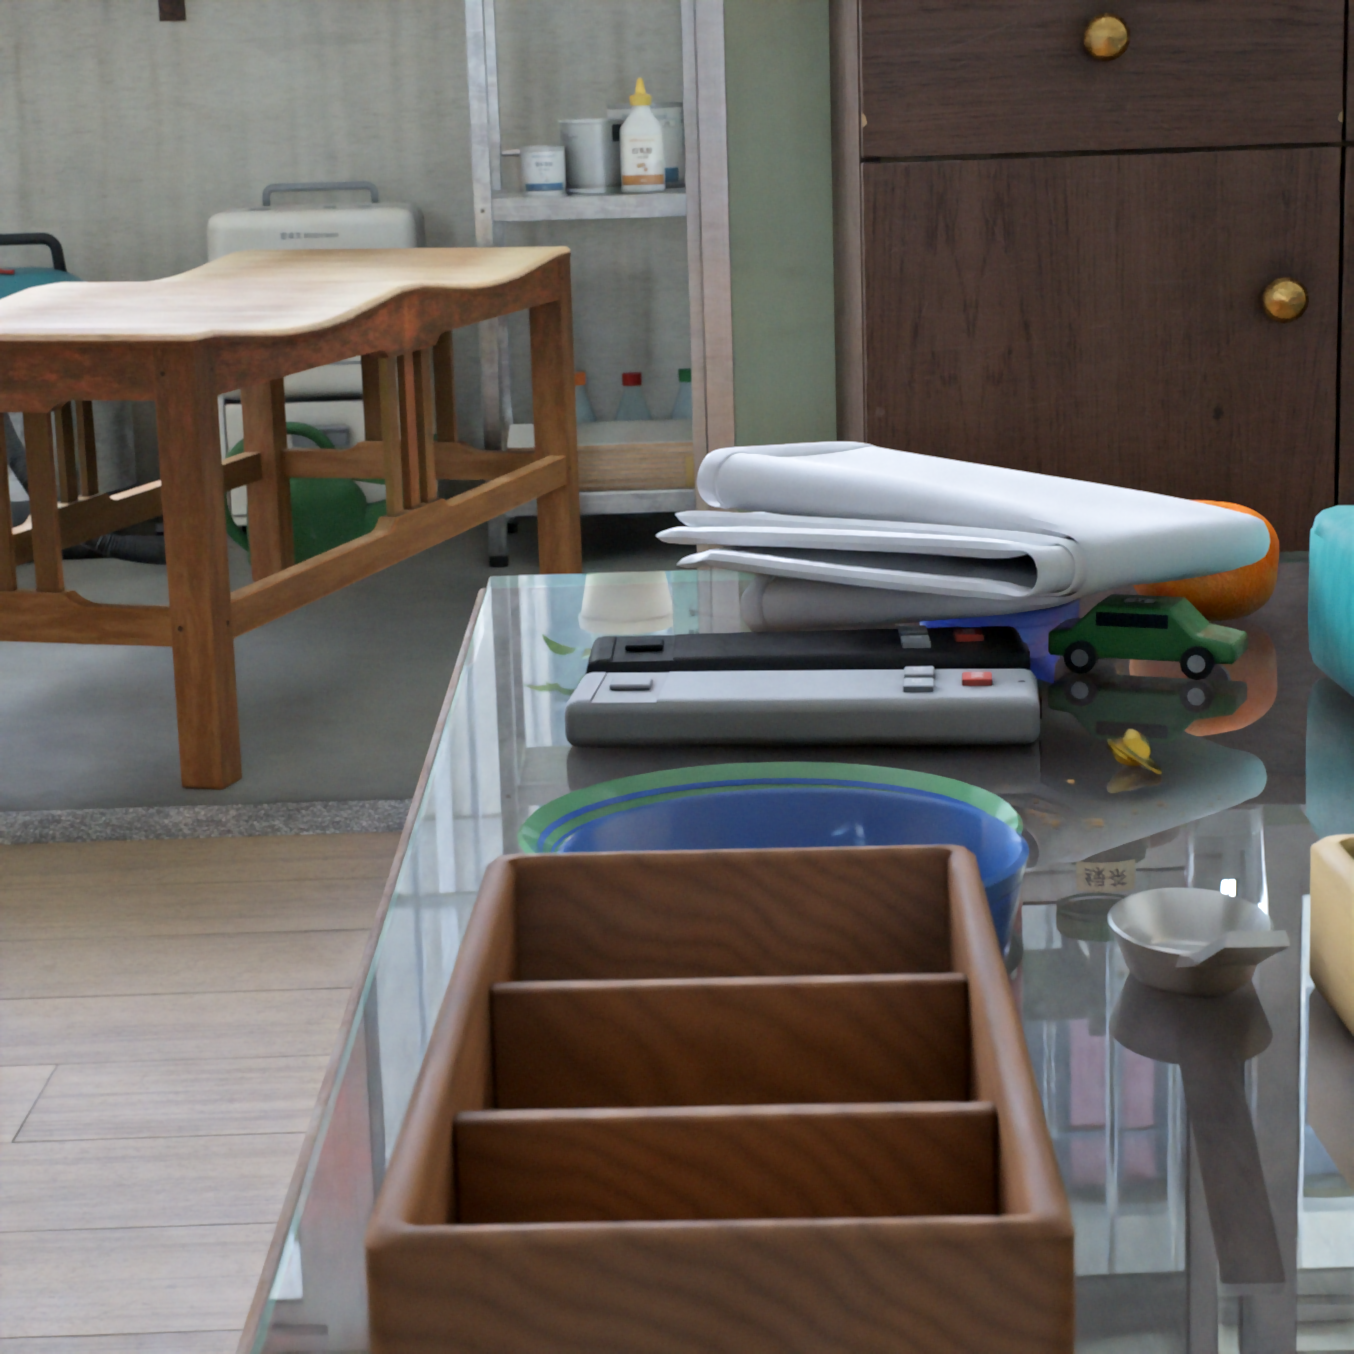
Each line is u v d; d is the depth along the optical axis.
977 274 2.213
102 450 4.285
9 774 2.949
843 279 2.445
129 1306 1.683
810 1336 0.412
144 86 4.426
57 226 4.470
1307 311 2.221
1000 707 1.035
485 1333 0.413
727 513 1.247
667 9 4.407
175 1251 1.758
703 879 0.600
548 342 3.791
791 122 2.554
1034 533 1.112
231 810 2.780
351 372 4.223
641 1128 0.474
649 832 0.748
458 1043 0.493
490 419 3.993
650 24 4.411
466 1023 0.504
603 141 3.990
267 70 4.422
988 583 1.096
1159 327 2.222
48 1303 1.691
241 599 2.887
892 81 2.183
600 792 0.921
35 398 2.828
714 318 2.590
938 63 2.180
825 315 2.589
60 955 2.346
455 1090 0.481
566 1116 0.475
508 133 4.444
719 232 2.574
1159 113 2.189
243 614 2.893
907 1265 0.409
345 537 4.071
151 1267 1.736
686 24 2.583
